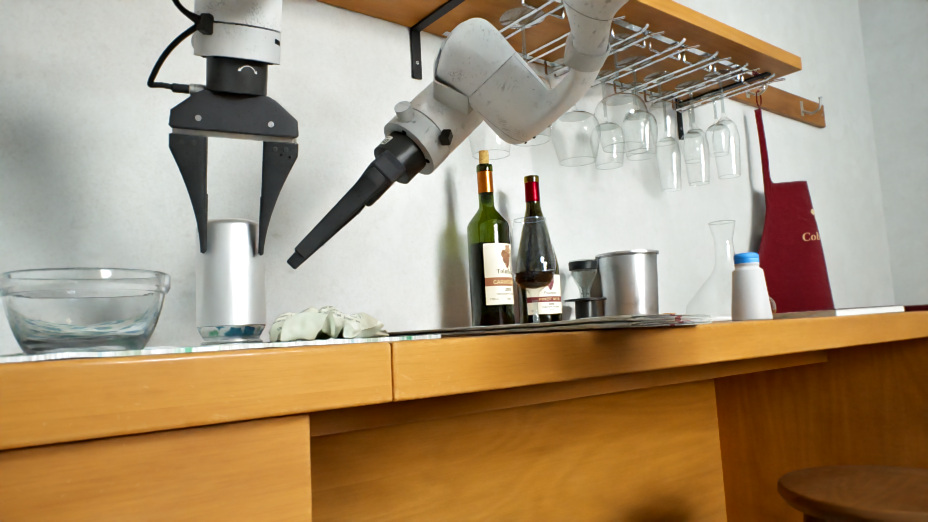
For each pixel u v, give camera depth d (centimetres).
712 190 182.5
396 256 117.2
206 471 39.3
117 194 90.8
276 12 59.4
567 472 133.3
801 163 217.1
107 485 36.1
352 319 62.6
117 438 36.7
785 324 77.1
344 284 110.3
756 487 158.9
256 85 60.1
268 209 64.0
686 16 128.3
